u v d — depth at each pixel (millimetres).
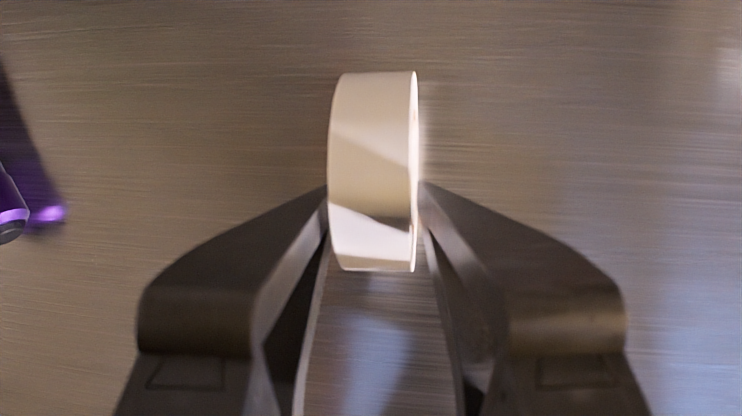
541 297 72
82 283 185
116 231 182
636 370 156
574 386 68
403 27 164
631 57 153
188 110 176
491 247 90
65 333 187
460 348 107
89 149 183
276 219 108
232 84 174
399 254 120
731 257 150
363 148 111
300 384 108
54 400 190
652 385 155
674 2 150
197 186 177
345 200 113
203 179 176
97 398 186
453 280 119
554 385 68
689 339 153
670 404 154
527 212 160
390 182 110
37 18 185
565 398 66
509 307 72
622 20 153
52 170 186
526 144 159
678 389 154
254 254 89
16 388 192
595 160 156
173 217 178
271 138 172
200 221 177
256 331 74
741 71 148
